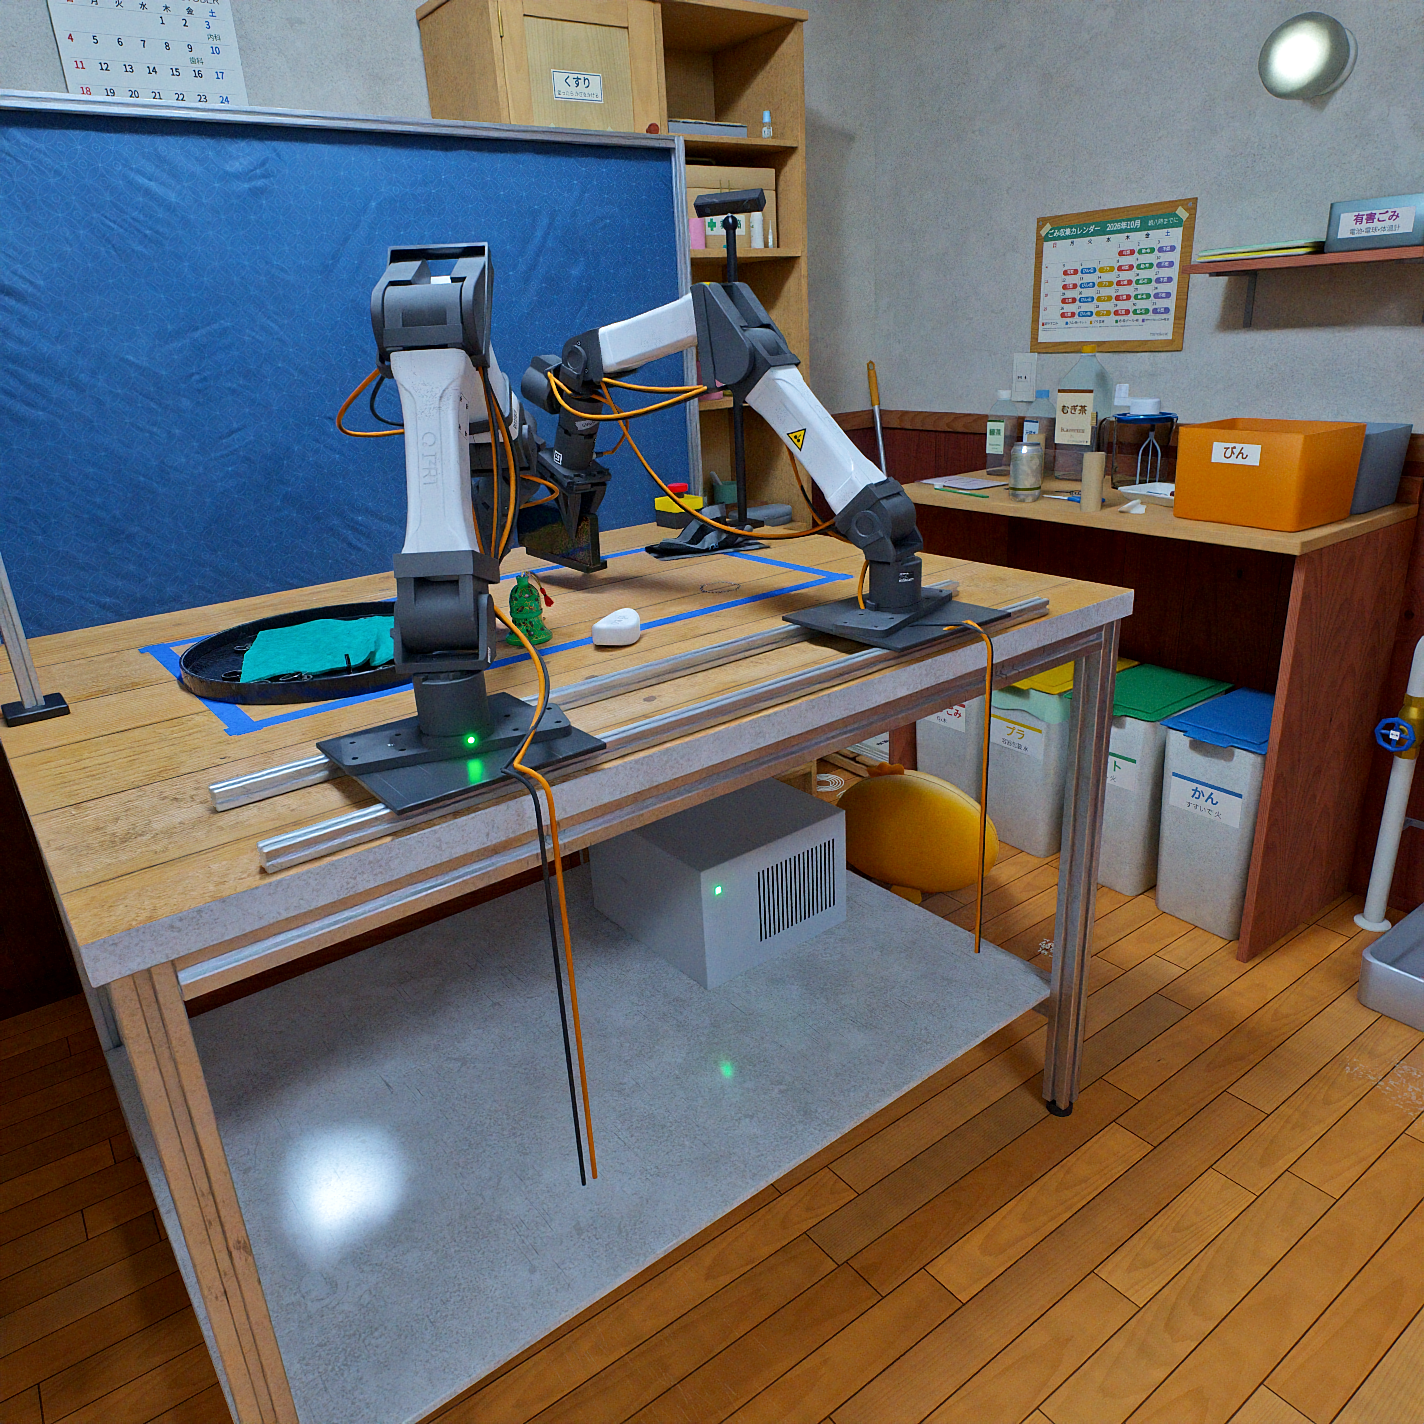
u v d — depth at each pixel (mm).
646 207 1913
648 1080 1514
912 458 3037
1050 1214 1538
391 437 1731
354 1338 1147
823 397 2994
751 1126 1417
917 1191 1591
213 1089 1545
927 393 2941
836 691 1105
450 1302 1184
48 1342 1426
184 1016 771
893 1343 1359
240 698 1161
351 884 816
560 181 1800
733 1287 1450
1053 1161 1633
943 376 2881
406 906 862
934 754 2719
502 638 1359
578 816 948
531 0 1916
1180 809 2167
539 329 1844
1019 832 2551
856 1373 1323
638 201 1900
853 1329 1381
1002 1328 1371
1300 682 1905
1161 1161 1621
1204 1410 1256
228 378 1560
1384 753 2182
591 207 1847
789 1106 1449
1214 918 2172
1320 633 1902
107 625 1535
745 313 1283
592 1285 1195
